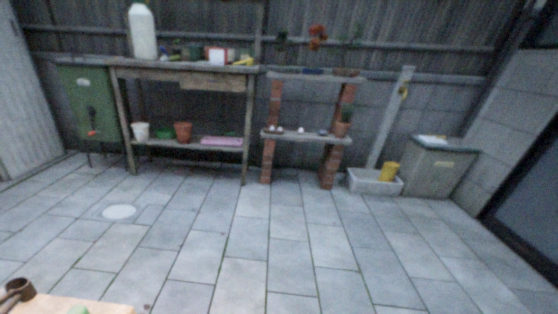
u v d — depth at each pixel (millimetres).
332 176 2461
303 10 2148
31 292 377
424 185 2411
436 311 1384
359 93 2442
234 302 1378
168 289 1431
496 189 2038
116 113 2371
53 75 2676
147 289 1424
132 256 1638
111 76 2083
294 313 1335
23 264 1548
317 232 1945
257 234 1889
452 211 2299
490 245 1901
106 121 2396
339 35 2217
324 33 2221
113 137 2486
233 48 2366
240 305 1363
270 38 2277
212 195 2354
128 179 2555
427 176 2352
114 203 2170
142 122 2680
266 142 2337
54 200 2161
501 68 2203
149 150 2862
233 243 1790
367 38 2211
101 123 2414
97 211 2051
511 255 1814
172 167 2846
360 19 2139
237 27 2273
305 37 2251
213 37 2323
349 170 2634
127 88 2666
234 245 1773
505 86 2070
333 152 2322
